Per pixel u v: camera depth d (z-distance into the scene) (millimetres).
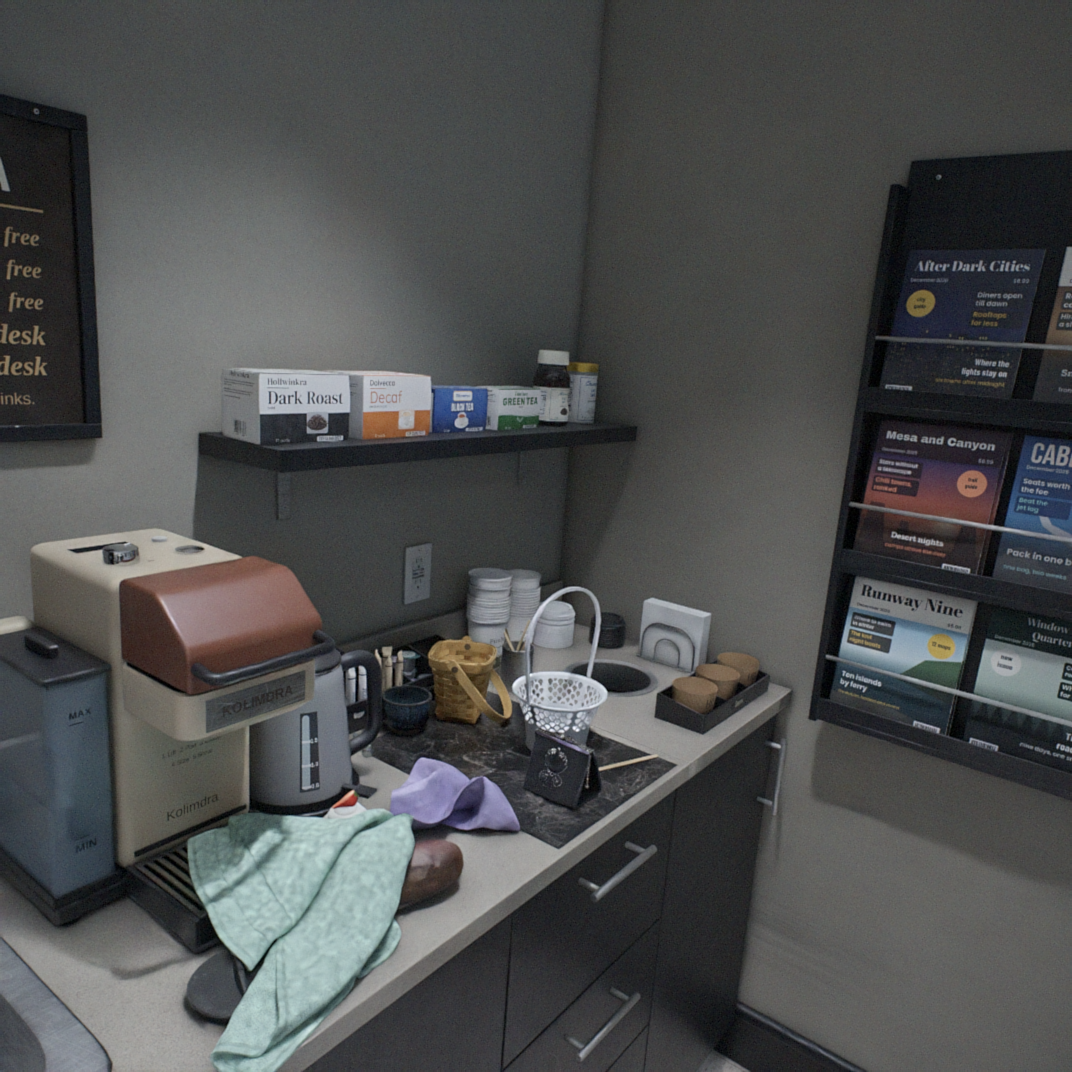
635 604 2012
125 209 1148
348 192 1423
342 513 1544
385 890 967
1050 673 1471
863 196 1588
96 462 1181
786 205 1675
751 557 1819
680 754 1471
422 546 1718
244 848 1009
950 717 1570
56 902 942
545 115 1770
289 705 978
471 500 1818
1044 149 1411
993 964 1636
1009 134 1437
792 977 1897
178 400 1257
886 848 1729
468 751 1425
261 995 847
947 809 1647
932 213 1508
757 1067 1964
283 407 1219
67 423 1131
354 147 1415
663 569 1953
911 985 1737
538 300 1866
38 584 1038
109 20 1090
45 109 1036
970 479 1505
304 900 955
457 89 1568
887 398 1529
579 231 1934
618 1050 1484
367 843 1002
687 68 1759
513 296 1799
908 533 1560
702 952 1726
